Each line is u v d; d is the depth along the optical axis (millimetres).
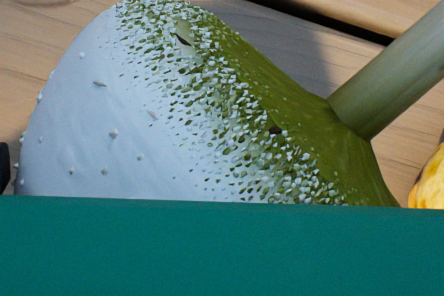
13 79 468
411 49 164
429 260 101
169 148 139
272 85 158
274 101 152
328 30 499
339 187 146
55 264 98
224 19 490
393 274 98
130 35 153
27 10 475
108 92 146
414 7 509
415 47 164
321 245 103
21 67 469
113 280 95
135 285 95
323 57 495
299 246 103
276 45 492
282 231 106
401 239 105
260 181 138
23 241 103
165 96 143
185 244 103
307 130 153
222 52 154
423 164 493
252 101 146
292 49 493
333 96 168
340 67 496
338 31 501
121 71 147
